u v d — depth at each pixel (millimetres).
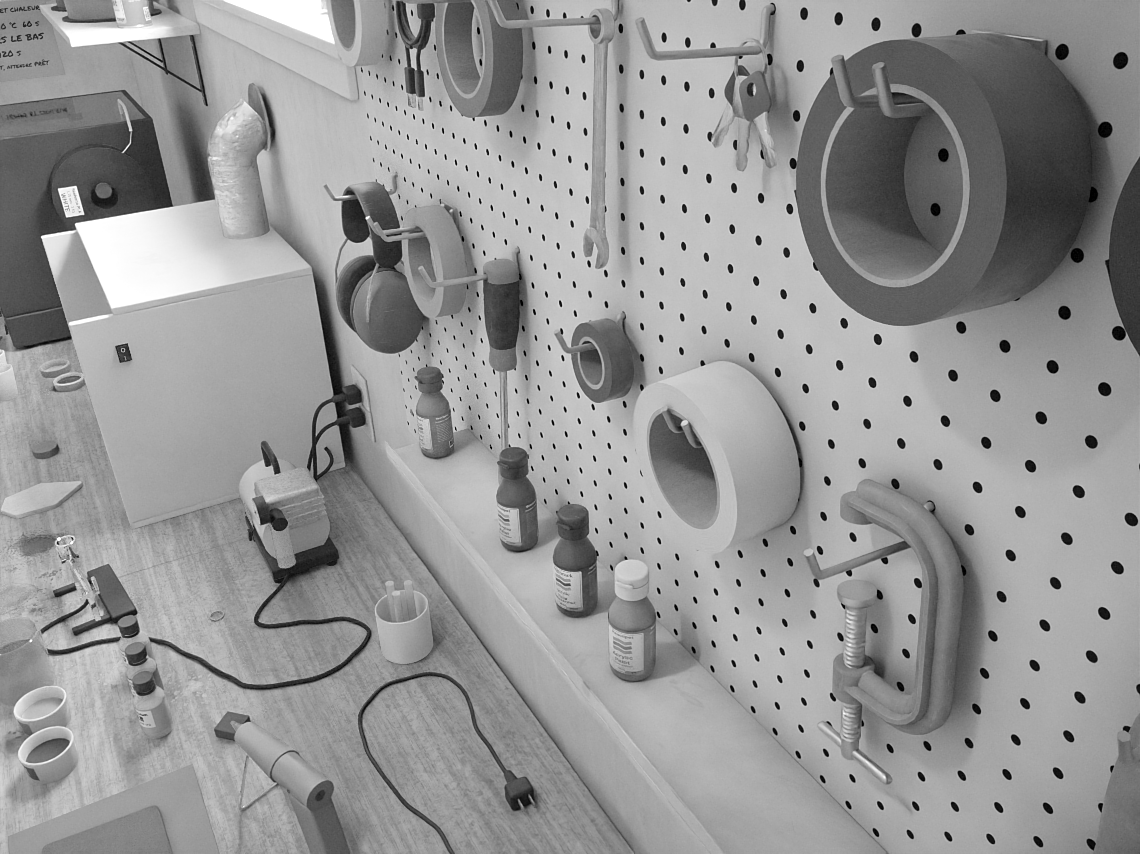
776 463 606
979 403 482
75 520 1666
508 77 772
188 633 1408
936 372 501
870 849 651
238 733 1094
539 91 785
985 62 380
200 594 1483
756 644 723
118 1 1955
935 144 464
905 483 542
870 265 445
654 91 649
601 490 883
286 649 1372
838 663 601
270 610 1446
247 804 1142
